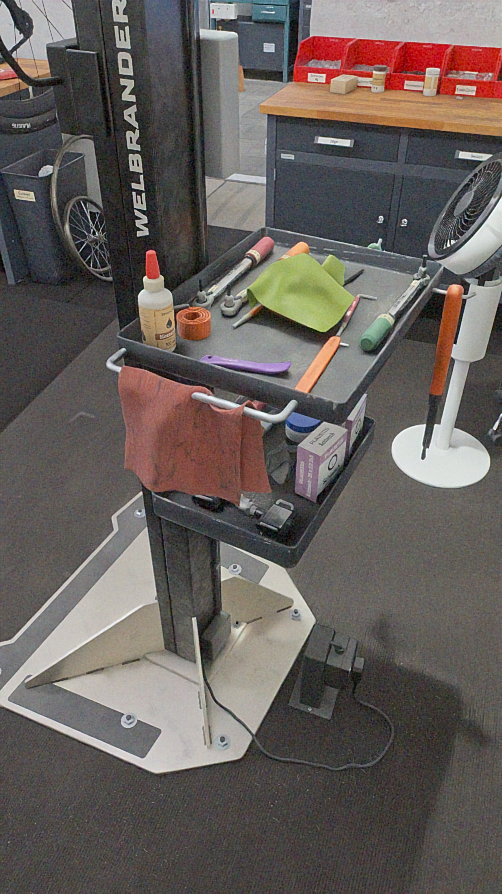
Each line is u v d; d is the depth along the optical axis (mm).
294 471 1178
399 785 1400
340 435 1089
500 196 1558
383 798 1379
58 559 1871
